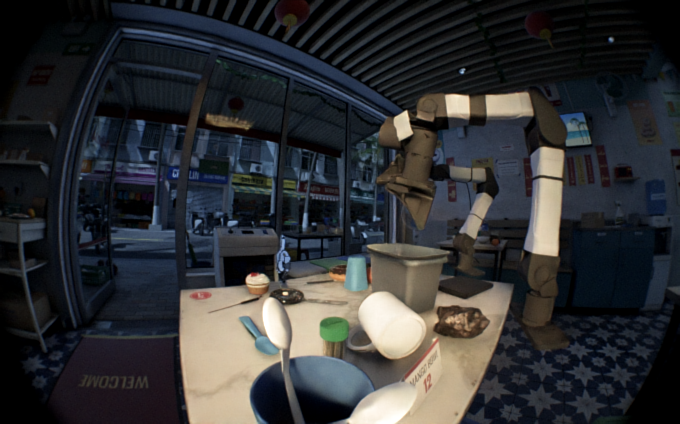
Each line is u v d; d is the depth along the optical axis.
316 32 1.744
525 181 1.831
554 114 0.224
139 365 0.597
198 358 0.197
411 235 3.048
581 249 1.060
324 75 2.063
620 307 0.593
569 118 1.287
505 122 0.314
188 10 0.889
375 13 1.196
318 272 1.544
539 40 0.949
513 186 1.950
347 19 1.269
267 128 3.397
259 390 0.101
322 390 0.136
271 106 2.804
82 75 0.520
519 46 1.126
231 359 0.216
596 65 0.763
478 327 0.241
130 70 1.281
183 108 2.352
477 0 0.831
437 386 0.175
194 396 0.129
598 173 1.106
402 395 0.059
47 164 0.450
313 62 1.829
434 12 1.096
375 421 0.053
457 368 0.201
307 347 0.277
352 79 2.135
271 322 0.132
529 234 0.286
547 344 0.172
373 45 1.617
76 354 0.336
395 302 0.292
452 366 0.208
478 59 1.490
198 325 0.283
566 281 1.153
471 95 0.325
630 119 0.653
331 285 0.608
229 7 0.992
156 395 0.466
